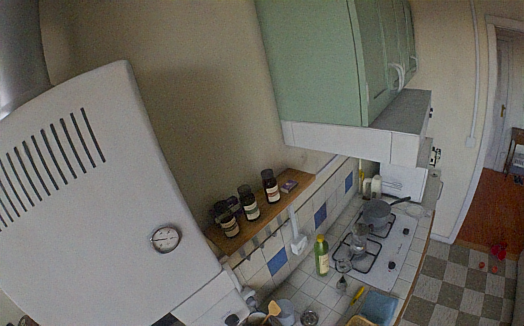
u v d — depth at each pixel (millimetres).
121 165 219
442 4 858
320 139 647
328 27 447
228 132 591
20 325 125
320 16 444
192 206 549
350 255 997
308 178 715
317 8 436
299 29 503
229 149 605
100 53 312
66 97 156
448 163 1369
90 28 278
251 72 605
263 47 616
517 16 439
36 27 133
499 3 508
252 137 659
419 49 1169
